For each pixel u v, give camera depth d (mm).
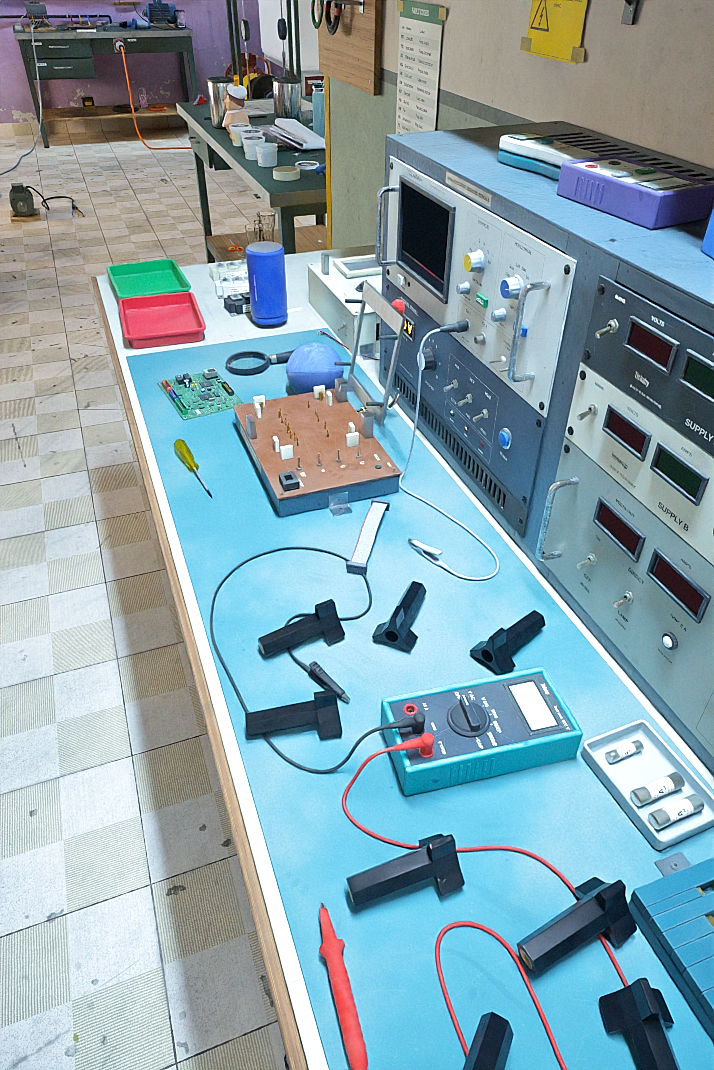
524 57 1240
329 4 1850
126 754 1660
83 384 3040
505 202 836
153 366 1388
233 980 1303
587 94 1116
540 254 788
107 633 1948
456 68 1445
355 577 928
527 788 698
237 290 1655
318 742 737
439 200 962
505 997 562
